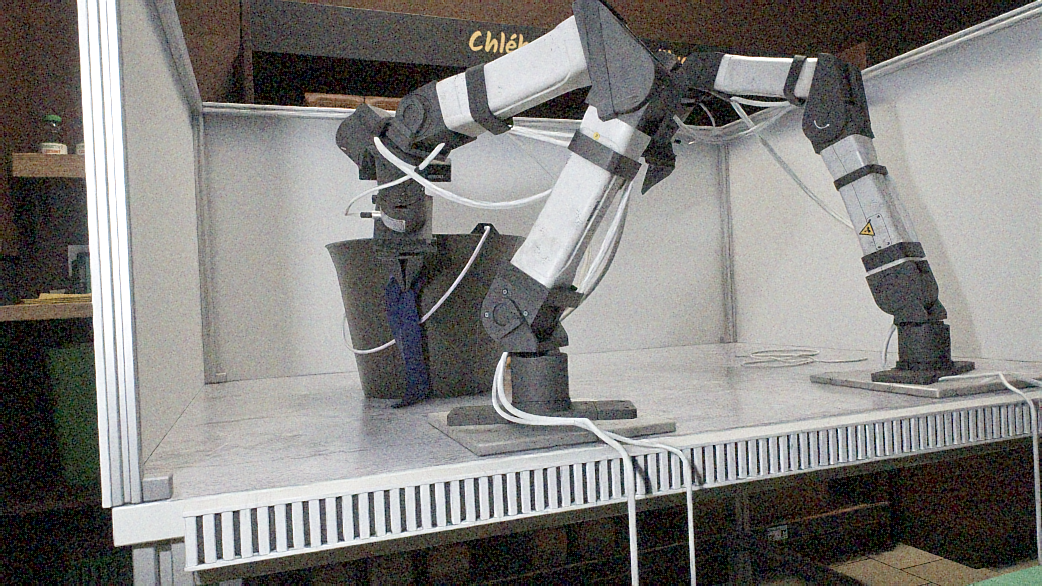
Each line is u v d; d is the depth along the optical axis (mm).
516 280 742
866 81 1423
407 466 615
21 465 1525
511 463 621
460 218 1623
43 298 1442
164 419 825
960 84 1241
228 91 1988
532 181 1685
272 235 1481
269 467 636
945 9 3058
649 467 652
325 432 801
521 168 1676
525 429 702
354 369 1536
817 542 2173
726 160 1853
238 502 535
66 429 1514
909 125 1341
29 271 1811
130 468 531
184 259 1139
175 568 550
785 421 743
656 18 2526
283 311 1487
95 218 525
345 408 982
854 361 1270
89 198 524
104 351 527
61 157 1656
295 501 542
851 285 1490
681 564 1993
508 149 1665
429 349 1028
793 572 1620
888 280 966
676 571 1987
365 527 561
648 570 1954
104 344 527
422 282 990
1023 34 1137
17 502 1414
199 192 1416
